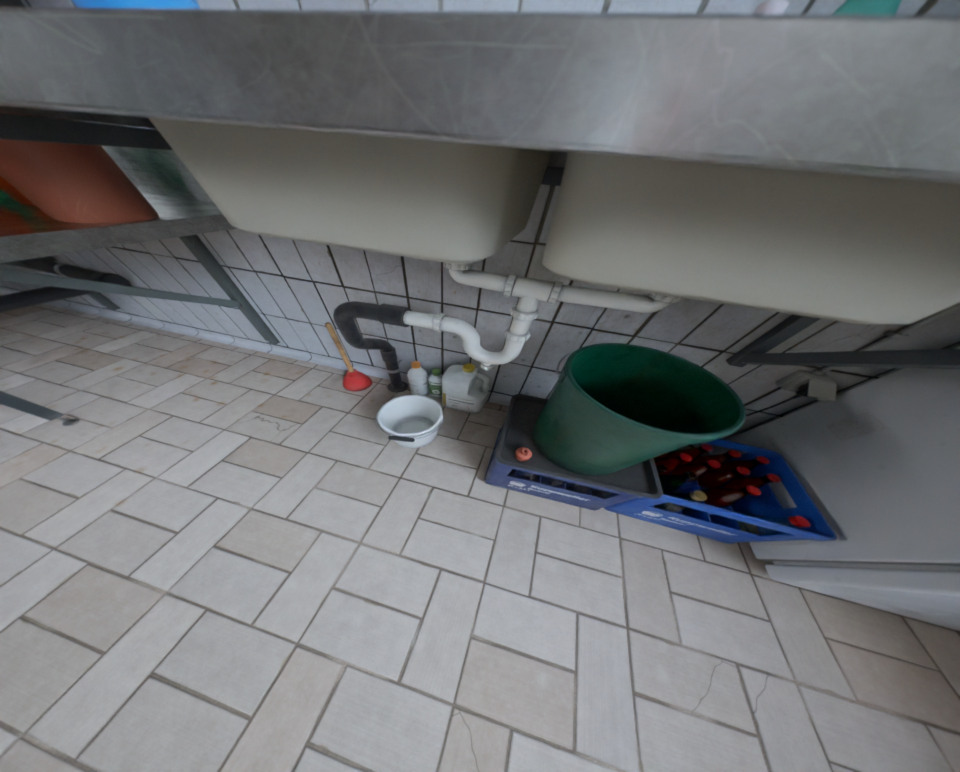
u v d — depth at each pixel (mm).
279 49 114
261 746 471
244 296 1079
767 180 167
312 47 111
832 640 642
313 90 122
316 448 951
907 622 680
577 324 782
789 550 681
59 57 137
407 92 115
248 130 218
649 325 725
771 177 166
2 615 572
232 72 124
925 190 154
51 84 148
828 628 658
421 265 752
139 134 439
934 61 80
